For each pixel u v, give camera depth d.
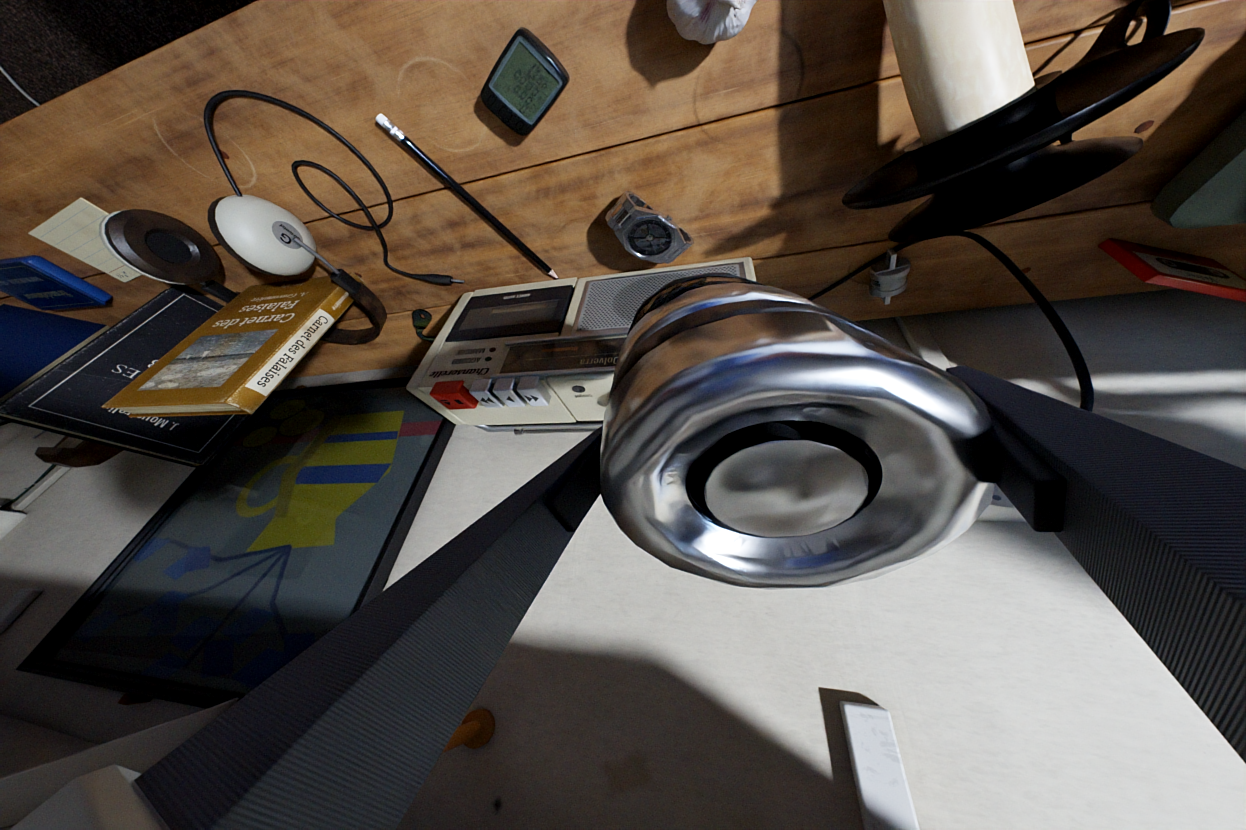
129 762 0.264
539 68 0.233
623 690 0.271
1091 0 0.198
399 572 0.376
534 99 0.248
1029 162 0.198
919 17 0.175
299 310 0.379
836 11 0.209
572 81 0.246
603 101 0.255
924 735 0.223
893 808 0.201
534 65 0.232
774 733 0.239
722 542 0.056
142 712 0.350
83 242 0.405
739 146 0.272
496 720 0.279
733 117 0.259
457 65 0.244
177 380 0.336
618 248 0.359
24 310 0.524
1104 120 0.242
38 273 0.433
